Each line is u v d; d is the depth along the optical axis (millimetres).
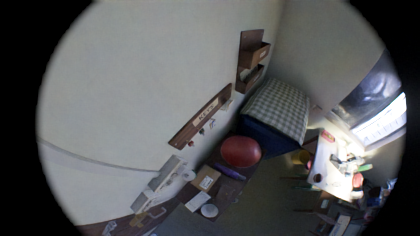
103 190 107
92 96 66
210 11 116
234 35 225
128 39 66
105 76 71
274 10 265
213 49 208
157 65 131
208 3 97
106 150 111
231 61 309
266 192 1275
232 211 1145
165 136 252
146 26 70
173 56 143
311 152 1444
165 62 139
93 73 53
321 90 685
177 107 235
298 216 949
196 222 1034
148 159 230
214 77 290
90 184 76
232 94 503
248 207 1168
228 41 227
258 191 1295
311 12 220
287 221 938
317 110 834
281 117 661
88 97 61
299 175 1248
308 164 1431
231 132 867
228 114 645
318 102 796
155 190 260
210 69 251
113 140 121
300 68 681
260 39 361
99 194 94
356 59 236
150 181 276
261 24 284
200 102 309
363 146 589
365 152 535
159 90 165
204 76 250
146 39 86
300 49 542
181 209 1144
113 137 119
